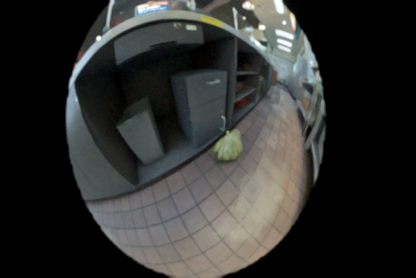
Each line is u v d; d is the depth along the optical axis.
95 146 0.147
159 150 0.583
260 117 1.050
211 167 0.649
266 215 0.198
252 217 0.251
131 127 0.381
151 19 0.142
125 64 0.199
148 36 0.178
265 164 0.522
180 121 0.815
